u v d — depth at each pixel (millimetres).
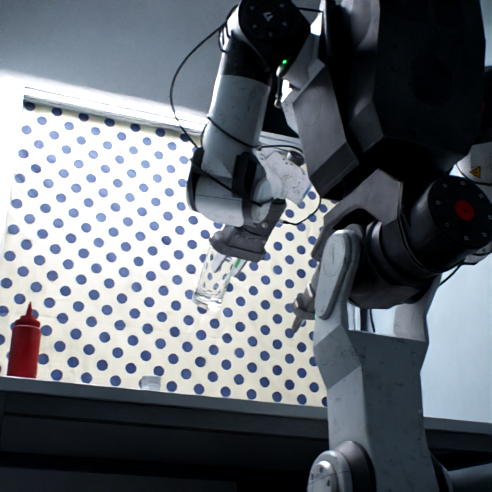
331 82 1311
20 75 2406
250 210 1354
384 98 1231
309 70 1354
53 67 2454
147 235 2256
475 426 1561
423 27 1274
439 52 1280
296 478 2130
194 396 1384
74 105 2273
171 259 2258
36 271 2112
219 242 1683
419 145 1249
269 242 2387
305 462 1980
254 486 3024
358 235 1260
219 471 2064
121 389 1343
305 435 1442
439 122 1264
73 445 1796
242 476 2081
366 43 1269
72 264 2152
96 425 1557
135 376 2112
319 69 1341
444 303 2030
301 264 2400
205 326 2227
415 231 1143
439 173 1327
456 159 1286
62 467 1933
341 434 1241
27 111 2253
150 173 2324
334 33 1352
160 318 2189
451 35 1293
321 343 1288
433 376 2029
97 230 2209
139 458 1969
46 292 2103
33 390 1293
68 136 2271
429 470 1179
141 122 2352
